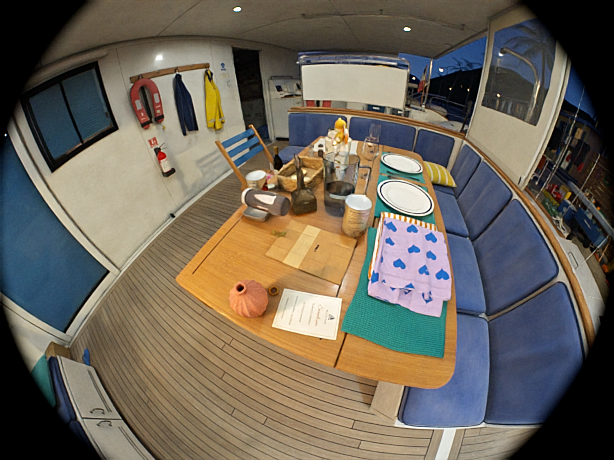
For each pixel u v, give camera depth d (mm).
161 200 1696
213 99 1798
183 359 790
